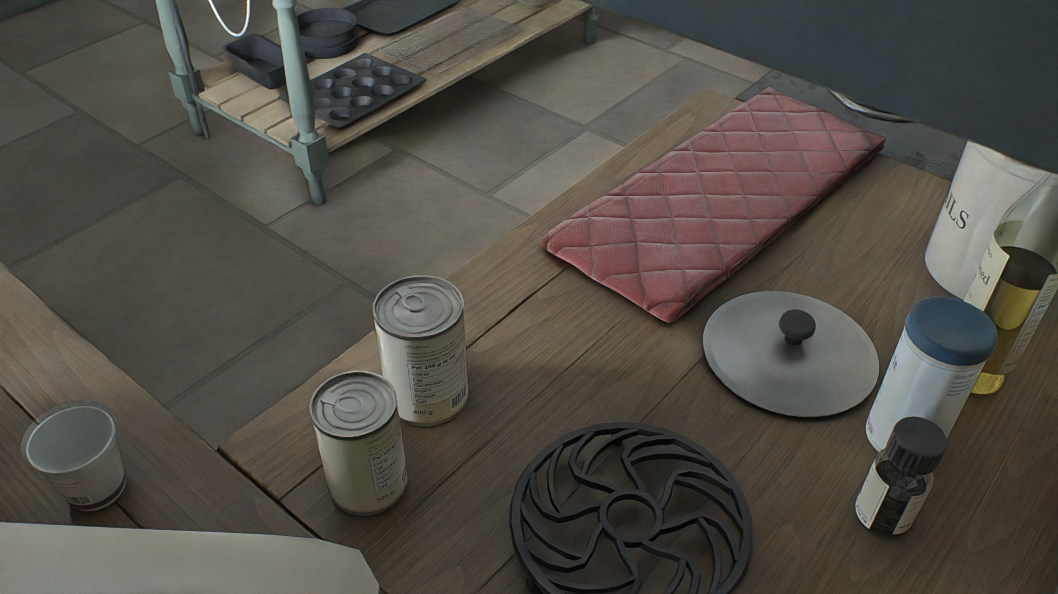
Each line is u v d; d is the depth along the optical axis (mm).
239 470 764
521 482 726
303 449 777
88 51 3256
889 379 742
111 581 481
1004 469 764
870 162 1108
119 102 2990
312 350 2147
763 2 247
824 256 973
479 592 678
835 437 790
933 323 699
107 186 2633
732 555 680
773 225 981
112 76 3120
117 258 2392
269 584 481
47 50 3266
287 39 2216
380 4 3146
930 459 646
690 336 882
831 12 236
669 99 3018
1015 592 678
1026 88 213
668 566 696
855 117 1201
